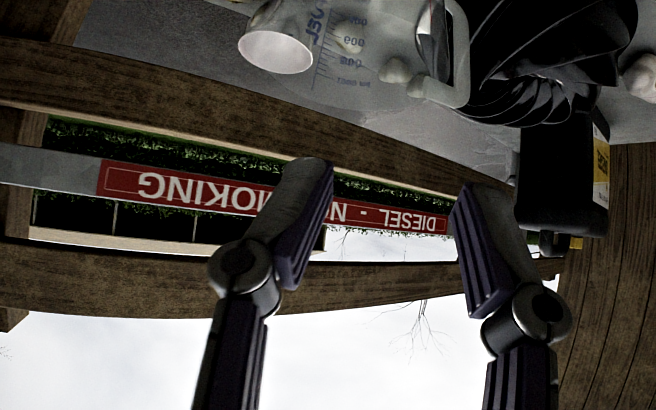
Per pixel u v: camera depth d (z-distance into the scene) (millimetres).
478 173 673
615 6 159
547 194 371
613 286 1014
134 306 284
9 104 203
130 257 284
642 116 334
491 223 56
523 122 317
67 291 240
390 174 503
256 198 282
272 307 52
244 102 354
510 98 297
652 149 926
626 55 225
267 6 220
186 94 312
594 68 182
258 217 55
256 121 364
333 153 434
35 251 220
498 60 204
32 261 218
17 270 206
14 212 239
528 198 399
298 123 399
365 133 468
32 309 214
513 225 57
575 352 1089
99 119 267
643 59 203
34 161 167
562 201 349
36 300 218
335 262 468
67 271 241
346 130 446
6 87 189
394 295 521
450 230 469
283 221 53
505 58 198
